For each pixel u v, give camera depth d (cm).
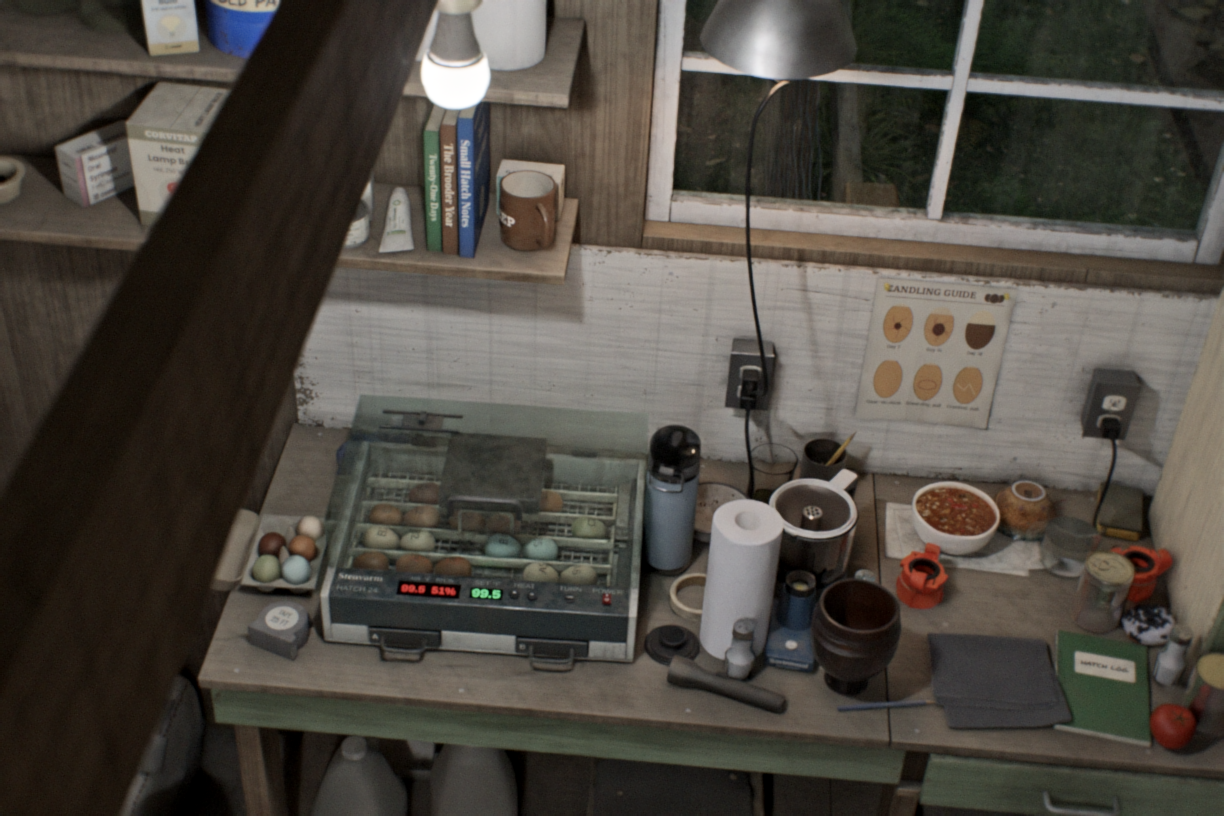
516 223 241.4
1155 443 277.0
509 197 239.4
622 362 275.2
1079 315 262.3
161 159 238.3
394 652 244.5
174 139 235.9
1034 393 272.5
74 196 249.2
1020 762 240.2
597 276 264.9
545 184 244.8
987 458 281.8
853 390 275.1
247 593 256.9
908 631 256.6
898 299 262.9
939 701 244.2
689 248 261.7
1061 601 263.3
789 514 263.5
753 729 240.1
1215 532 244.5
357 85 99.7
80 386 65.9
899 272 260.2
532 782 308.2
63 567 57.9
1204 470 251.9
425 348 276.7
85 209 248.6
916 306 263.4
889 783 256.4
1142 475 281.4
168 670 71.0
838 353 270.6
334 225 96.6
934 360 269.8
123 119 255.2
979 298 261.4
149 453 65.9
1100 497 266.9
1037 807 244.7
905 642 254.7
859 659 235.9
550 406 282.3
